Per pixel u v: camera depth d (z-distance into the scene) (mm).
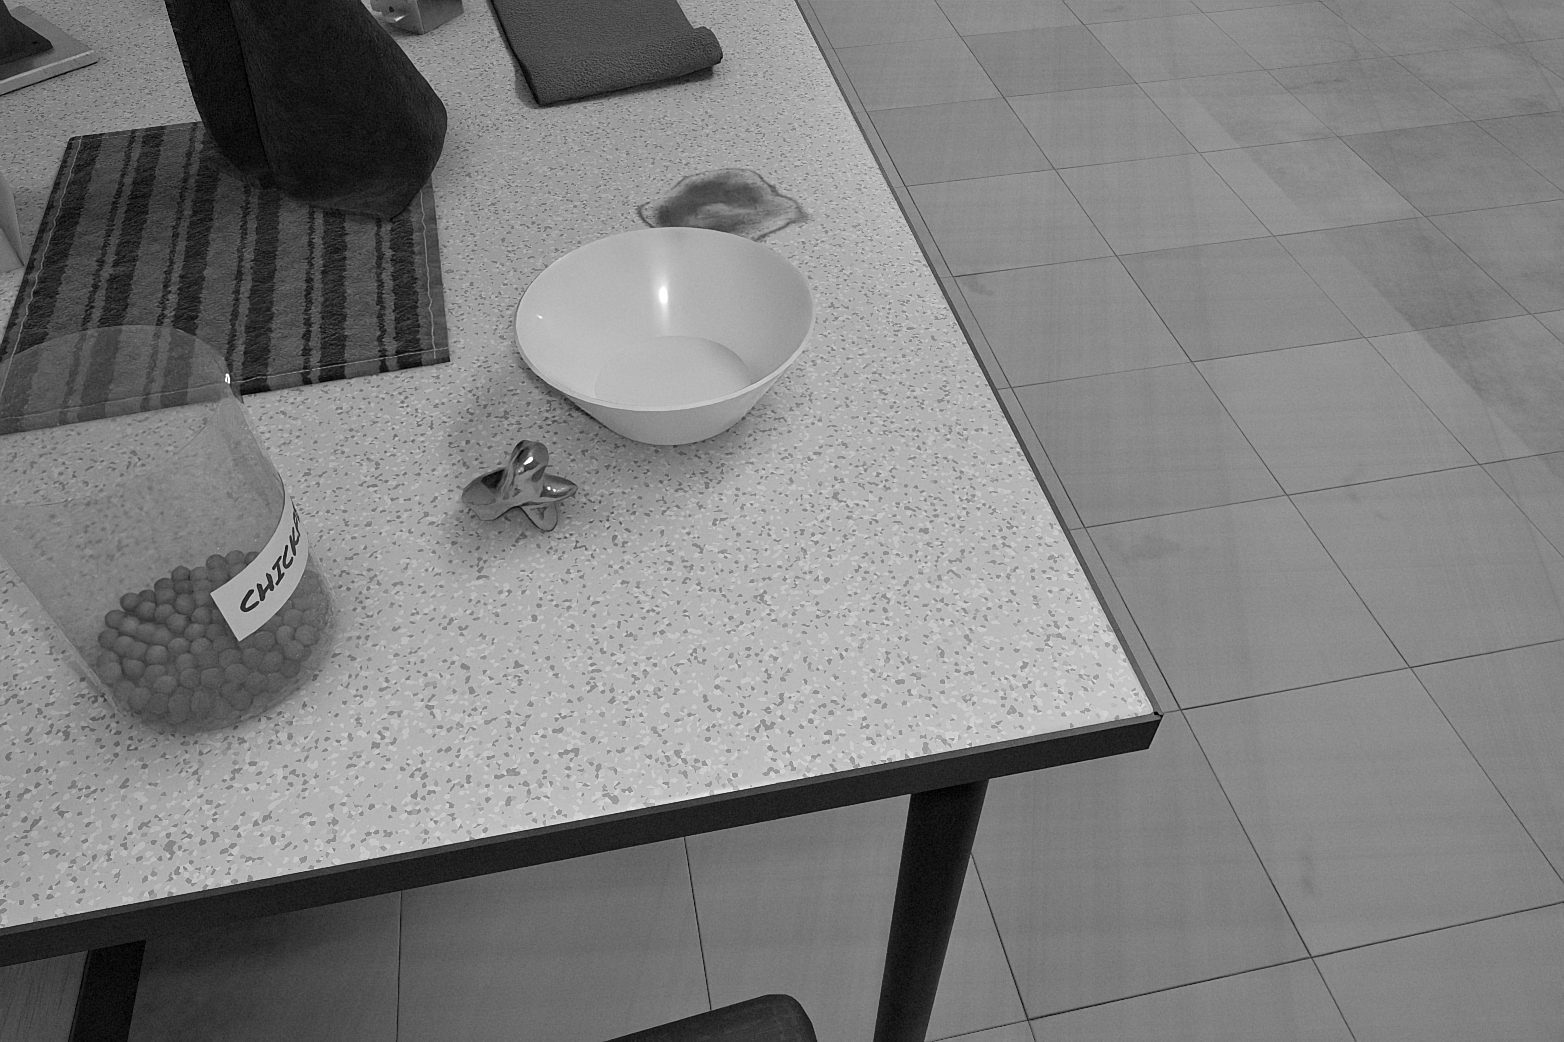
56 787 456
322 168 738
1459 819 1253
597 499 566
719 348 638
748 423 605
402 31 938
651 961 1147
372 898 1194
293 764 463
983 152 2254
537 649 502
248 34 686
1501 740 1323
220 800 452
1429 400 1736
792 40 924
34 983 966
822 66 892
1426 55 2540
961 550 542
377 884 444
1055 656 499
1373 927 1170
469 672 494
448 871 448
